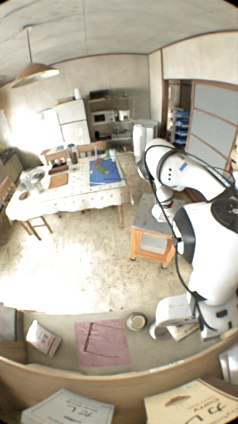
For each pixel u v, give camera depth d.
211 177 0.287
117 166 1.526
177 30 0.534
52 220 2.022
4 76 1.135
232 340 0.130
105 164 1.572
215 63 0.639
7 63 0.767
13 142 2.674
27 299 1.240
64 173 1.545
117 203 1.352
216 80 0.785
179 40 0.789
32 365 0.276
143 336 0.421
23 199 1.312
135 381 0.119
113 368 0.330
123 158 3.090
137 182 2.444
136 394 0.097
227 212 0.133
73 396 0.086
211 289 0.152
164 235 0.981
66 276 1.443
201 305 0.164
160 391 0.095
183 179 0.352
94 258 1.578
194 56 0.816
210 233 0.141
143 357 0.356
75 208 1.333
